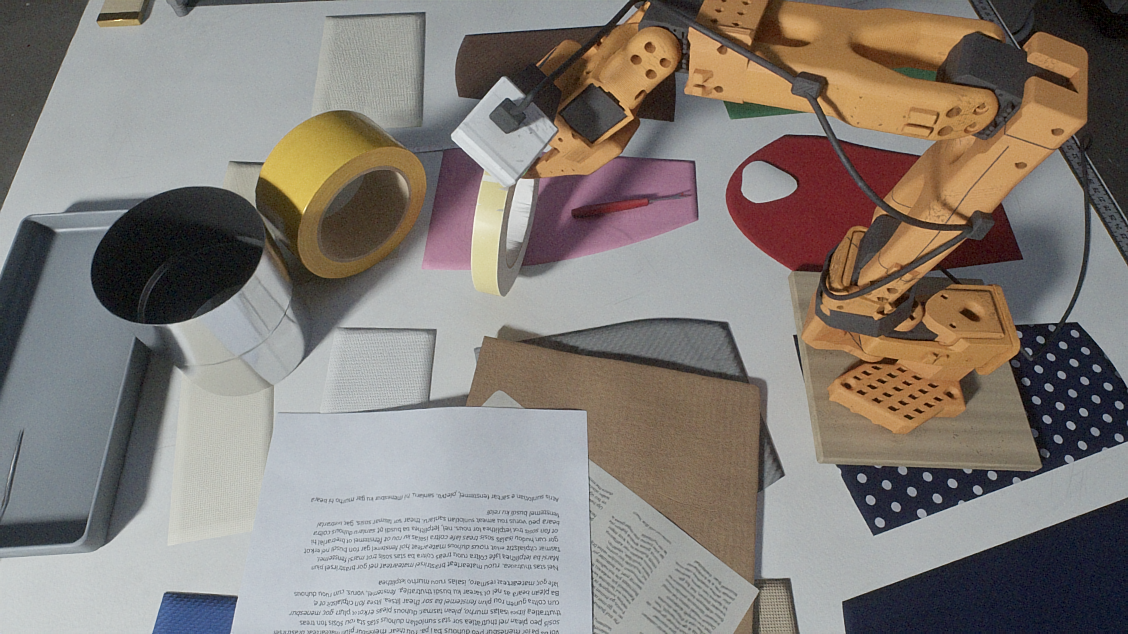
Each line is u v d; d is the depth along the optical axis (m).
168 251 0.455
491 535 0.414
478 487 0.427
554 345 0.493
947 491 0.446
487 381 0.466
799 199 0.566
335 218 0.524
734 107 0.619
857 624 0.404
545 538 0.417
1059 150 0.602
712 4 0.304
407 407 0.468
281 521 0.427
